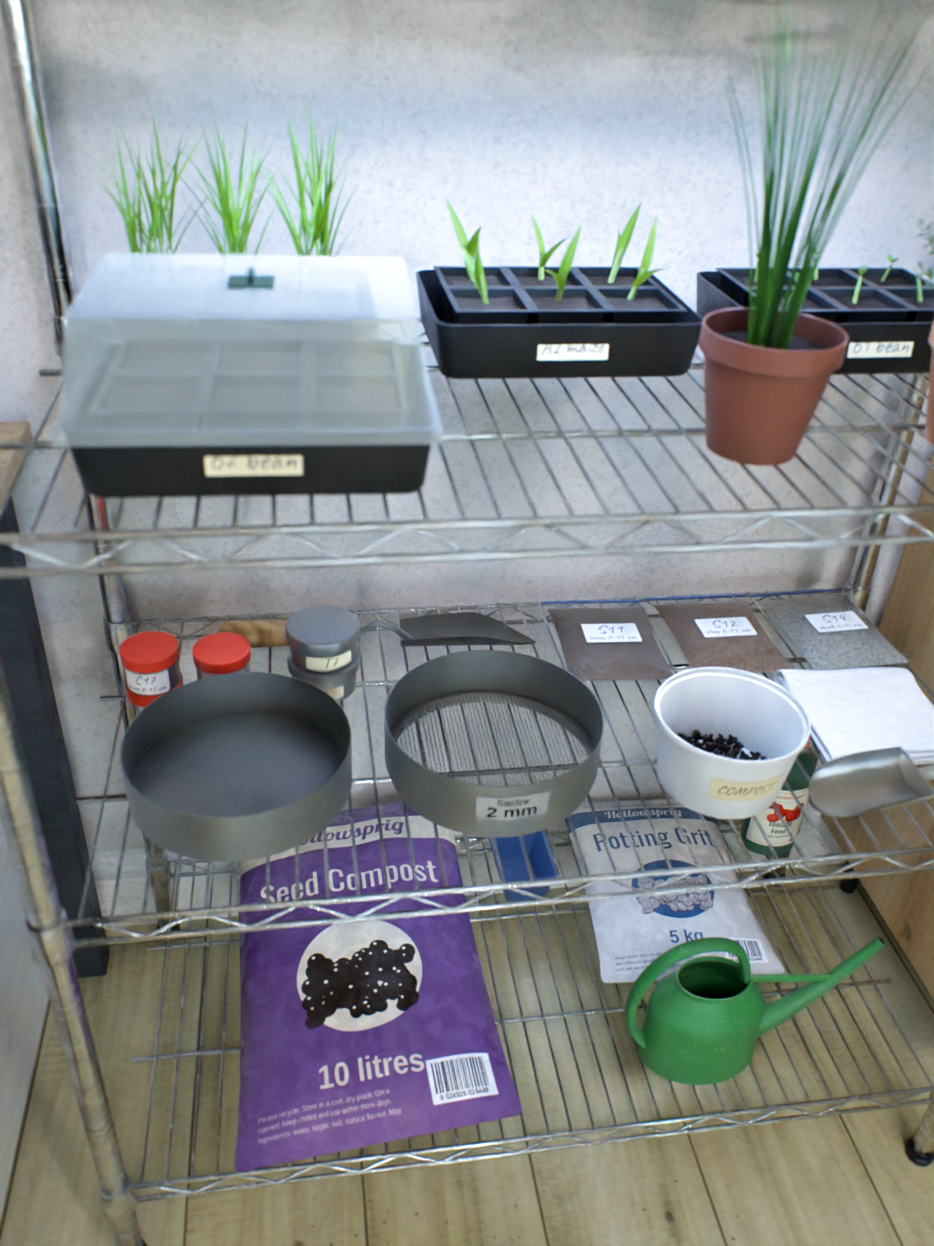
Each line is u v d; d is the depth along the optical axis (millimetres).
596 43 949
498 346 855
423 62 937
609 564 1261
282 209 845
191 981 1376
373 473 670
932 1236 1139
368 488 676
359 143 965
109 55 898
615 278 981
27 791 728
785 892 1367
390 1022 1086
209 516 1148
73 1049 873
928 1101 1153
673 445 1186
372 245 1017
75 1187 1145
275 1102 1041
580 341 863
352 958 1138
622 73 966
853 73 997
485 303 888
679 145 1009
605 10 936
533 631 1299
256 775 951
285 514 1160
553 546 1235
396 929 1169
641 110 986
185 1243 1101
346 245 1013
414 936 1161
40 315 1006
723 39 963
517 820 886
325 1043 1073
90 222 967
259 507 1151
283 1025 1091
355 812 1356
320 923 849
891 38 985
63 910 810
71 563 1154
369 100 947
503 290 908
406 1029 1084
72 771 1310
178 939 1432
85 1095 909
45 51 889
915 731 1034
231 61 914
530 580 1257
